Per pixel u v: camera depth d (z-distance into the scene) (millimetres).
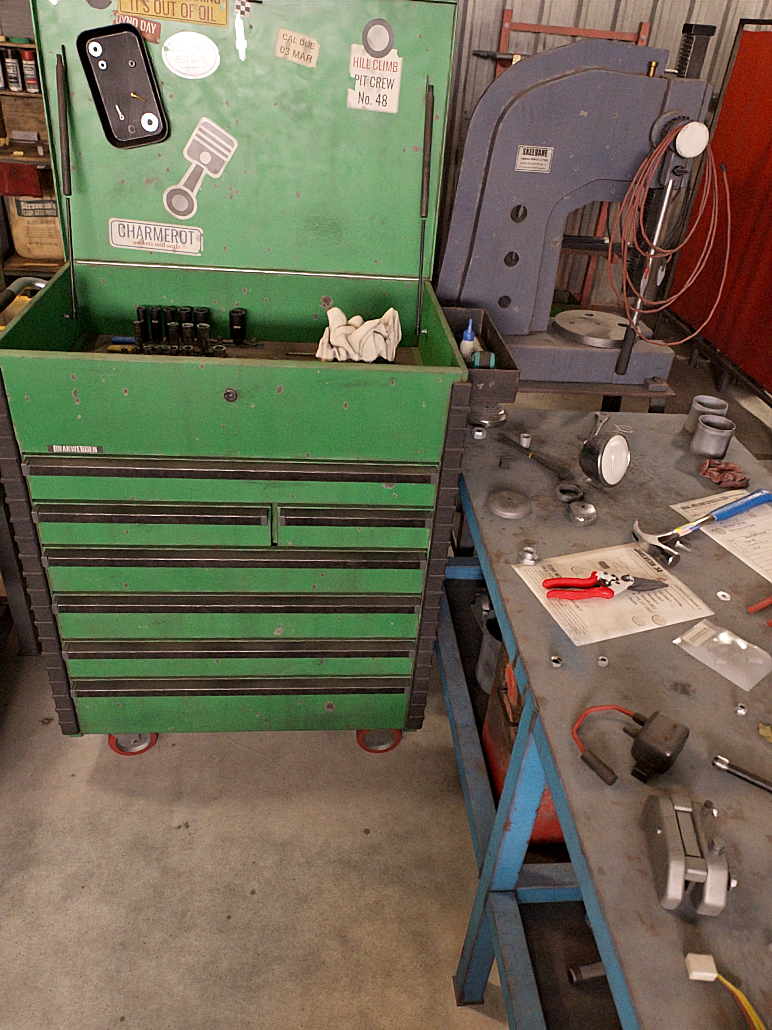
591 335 2008
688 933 823
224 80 1639
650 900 851
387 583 1663
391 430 1453
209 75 1631
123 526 1523
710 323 4422
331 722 1894
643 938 815
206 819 1874
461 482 1626
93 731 1839
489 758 1592
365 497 1534
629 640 1215
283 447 1453
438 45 1643
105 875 1736
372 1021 1527
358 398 1410
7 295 1590
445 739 2139
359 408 1421
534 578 1330
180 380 1360
